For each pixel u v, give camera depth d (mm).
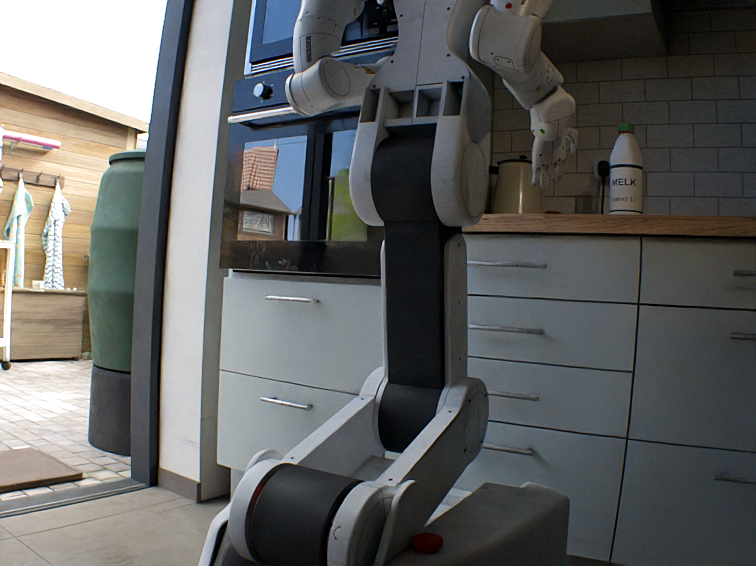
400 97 1103
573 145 1382
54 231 4900
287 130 1769
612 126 1872
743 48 1642
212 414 1993
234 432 1862
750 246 1139
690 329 1201
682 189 1749
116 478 2070
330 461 995
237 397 1860
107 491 1909
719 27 1682
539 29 885
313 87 1087
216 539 847
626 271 1281
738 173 1656
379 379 1141
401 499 787
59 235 4899
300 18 1133
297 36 1123
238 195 1859
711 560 1134
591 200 1904
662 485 1209
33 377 3814
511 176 1827
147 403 2037
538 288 1387
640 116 1823
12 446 2249
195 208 2000
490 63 946
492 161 2091
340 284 1674
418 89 1059
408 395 1094
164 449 2044
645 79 1815
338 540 742
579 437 1317
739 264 1151
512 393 1365
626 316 1277
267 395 1796
